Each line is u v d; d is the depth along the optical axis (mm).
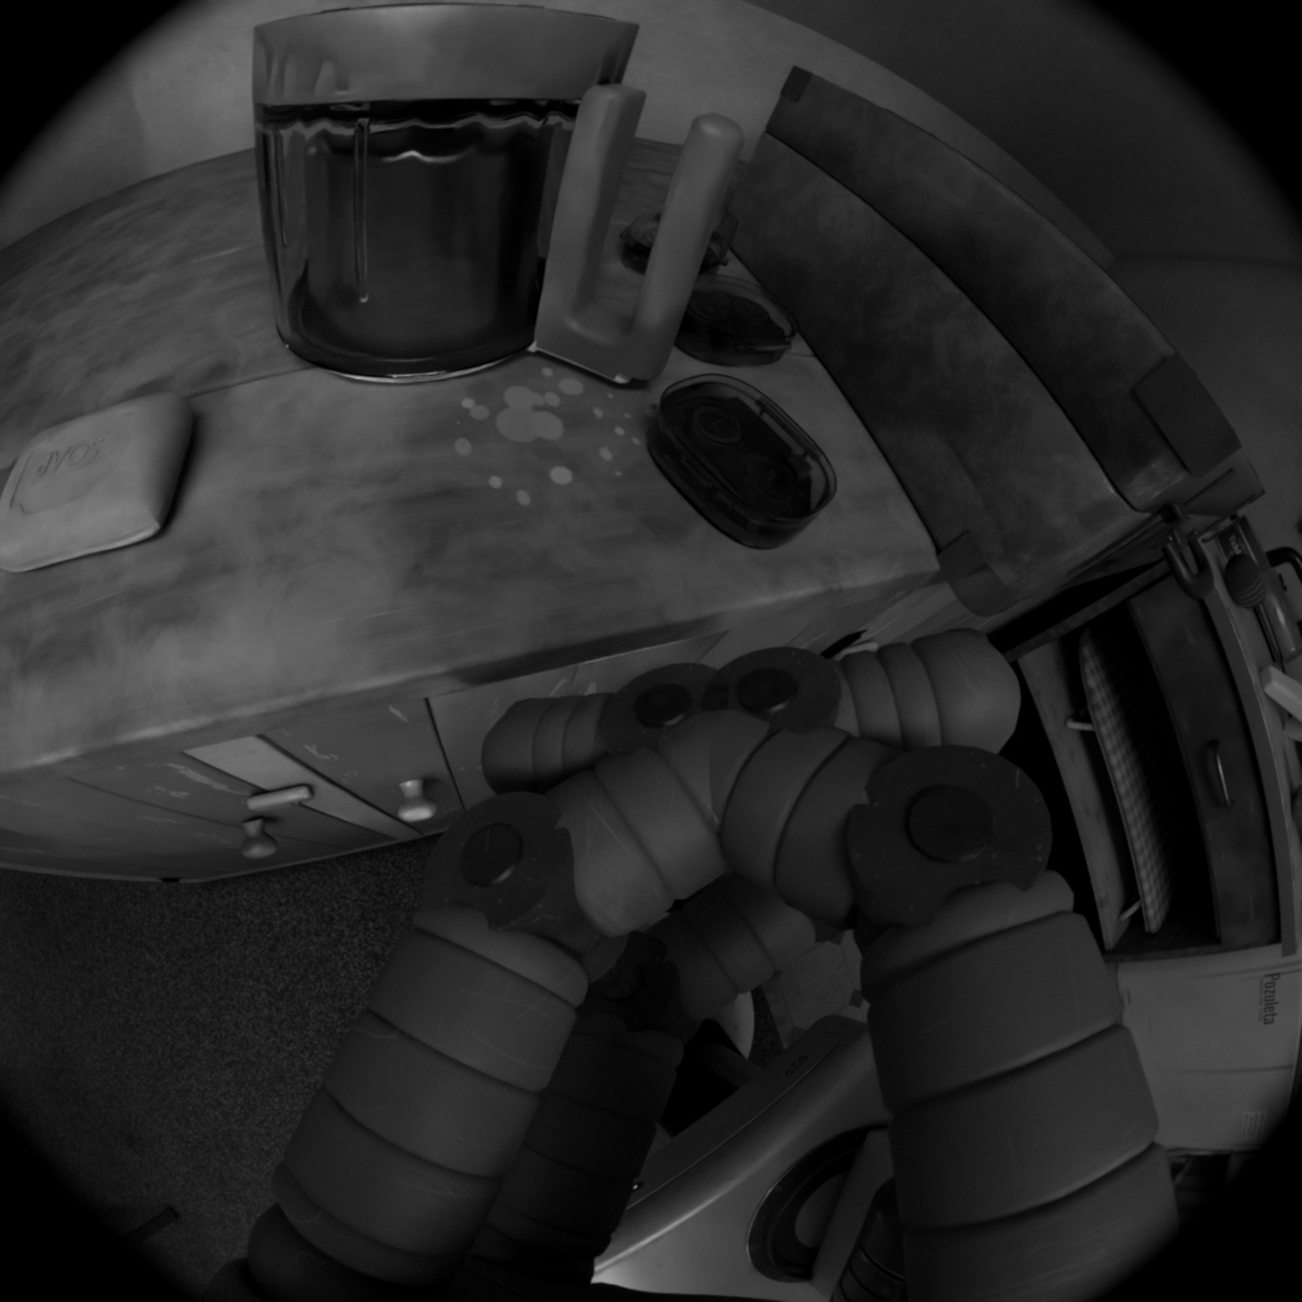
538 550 173
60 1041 410
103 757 111
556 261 163
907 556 226
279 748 226
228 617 134
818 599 209
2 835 174
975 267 164
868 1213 151
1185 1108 374
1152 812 656
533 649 161
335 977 714
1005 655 813
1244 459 132
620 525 186
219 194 222
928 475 227
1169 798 693
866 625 396
